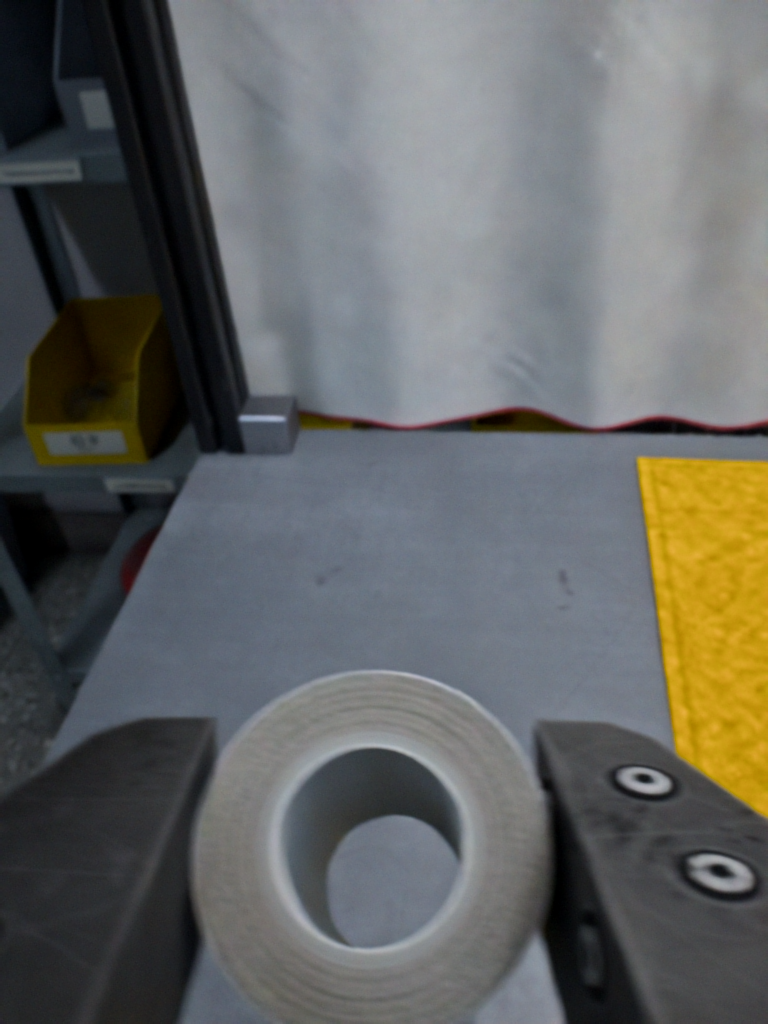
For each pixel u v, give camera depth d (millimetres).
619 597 572
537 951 404
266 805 105
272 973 96
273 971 97
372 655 550
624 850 89
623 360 677
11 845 89
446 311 679
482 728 108
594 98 556
